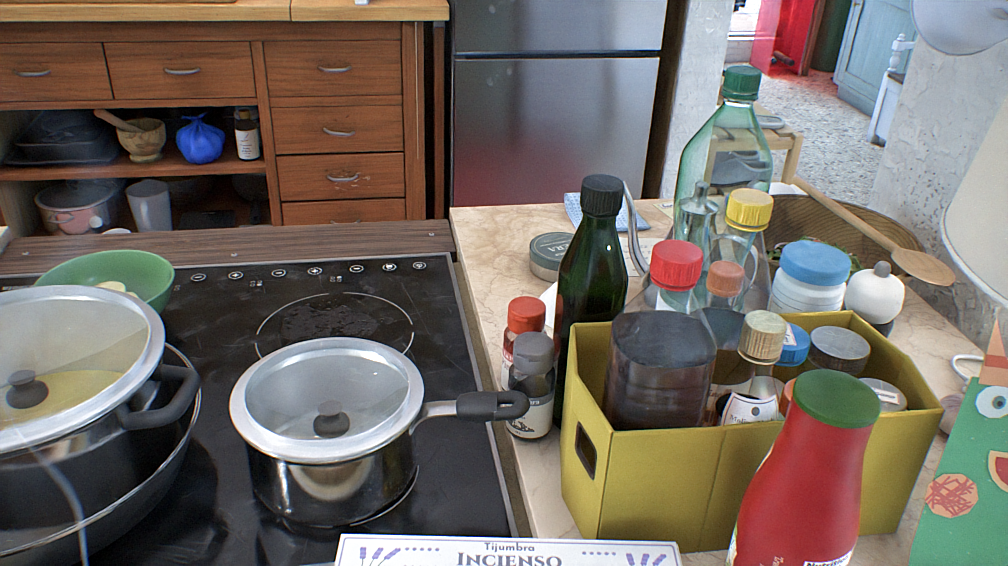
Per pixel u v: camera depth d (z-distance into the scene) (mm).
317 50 2239
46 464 629
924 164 1079
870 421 507
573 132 2424
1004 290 537
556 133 2416
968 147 999
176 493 730
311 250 1119
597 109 2400
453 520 716
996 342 586
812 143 3880
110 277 983
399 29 2249
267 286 1036
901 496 674
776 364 695
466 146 2387
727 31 2369
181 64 2195
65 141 2460
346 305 1006
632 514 638
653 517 643
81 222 2463
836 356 694
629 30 2295
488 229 1155
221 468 759
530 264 1056
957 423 608
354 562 591
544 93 2346
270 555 675
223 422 813
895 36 3961
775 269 945
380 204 2508
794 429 531
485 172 2440
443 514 721
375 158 2429
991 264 549
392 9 2172
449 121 2473
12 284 1017
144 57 2169
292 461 652
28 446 609
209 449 780
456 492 744
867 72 4194
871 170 3618
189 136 2365
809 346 695
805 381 534
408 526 708
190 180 2657
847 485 531
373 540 609
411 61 2292
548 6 2221
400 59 2291
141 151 2369
